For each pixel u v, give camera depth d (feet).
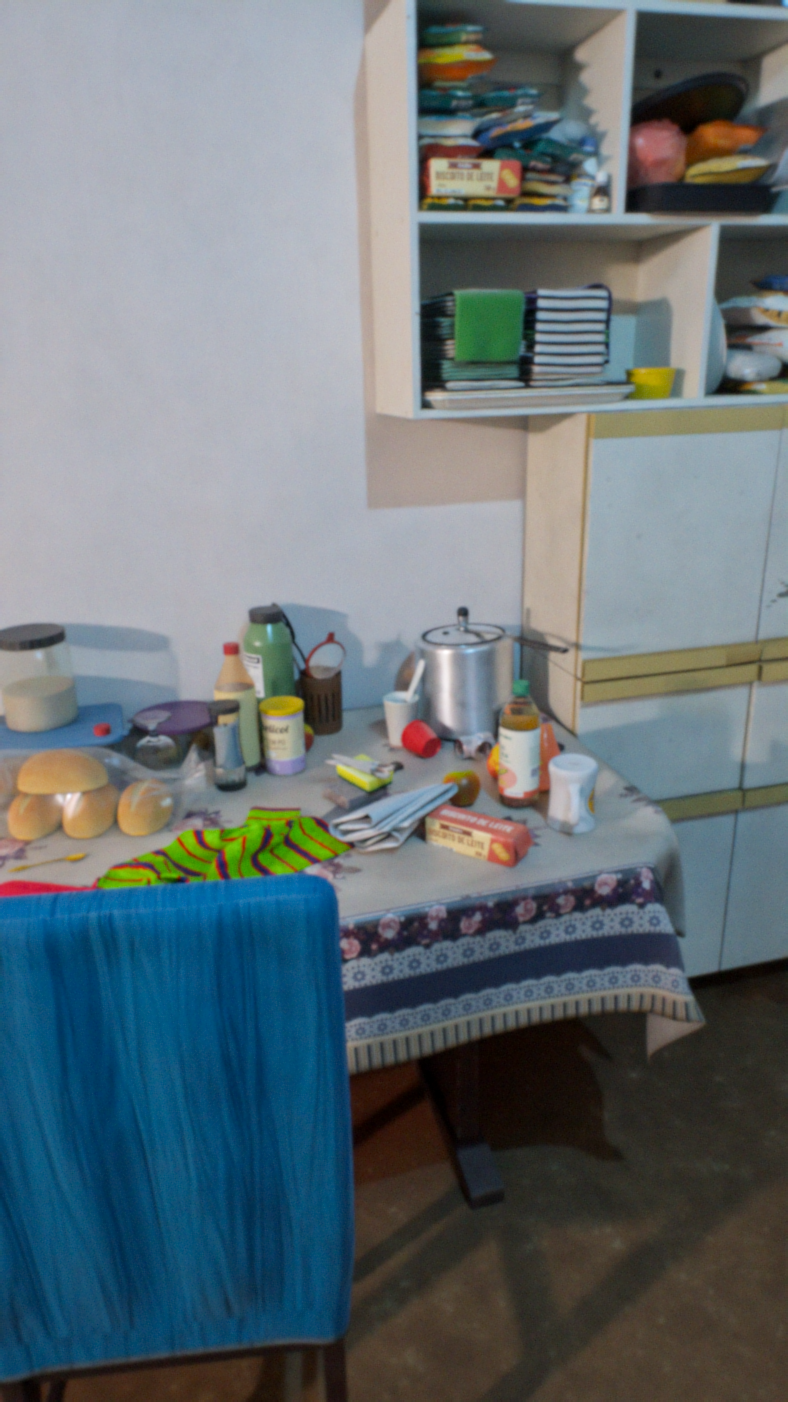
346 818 5.221
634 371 6.339
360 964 4.740
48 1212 3.569
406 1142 6.704
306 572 6.945
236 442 6.506
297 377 6.473
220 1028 3.220
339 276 6.332
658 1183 6.326
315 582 6.989
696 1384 5.108
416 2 5.232
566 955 5.083
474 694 6.667
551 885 4.881
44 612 6.538
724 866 7.549
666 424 6.137
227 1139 3.437
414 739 6.548
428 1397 5.075
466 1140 6.448
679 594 6.597
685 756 7.080
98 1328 3.872
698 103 5.846
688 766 7.119
